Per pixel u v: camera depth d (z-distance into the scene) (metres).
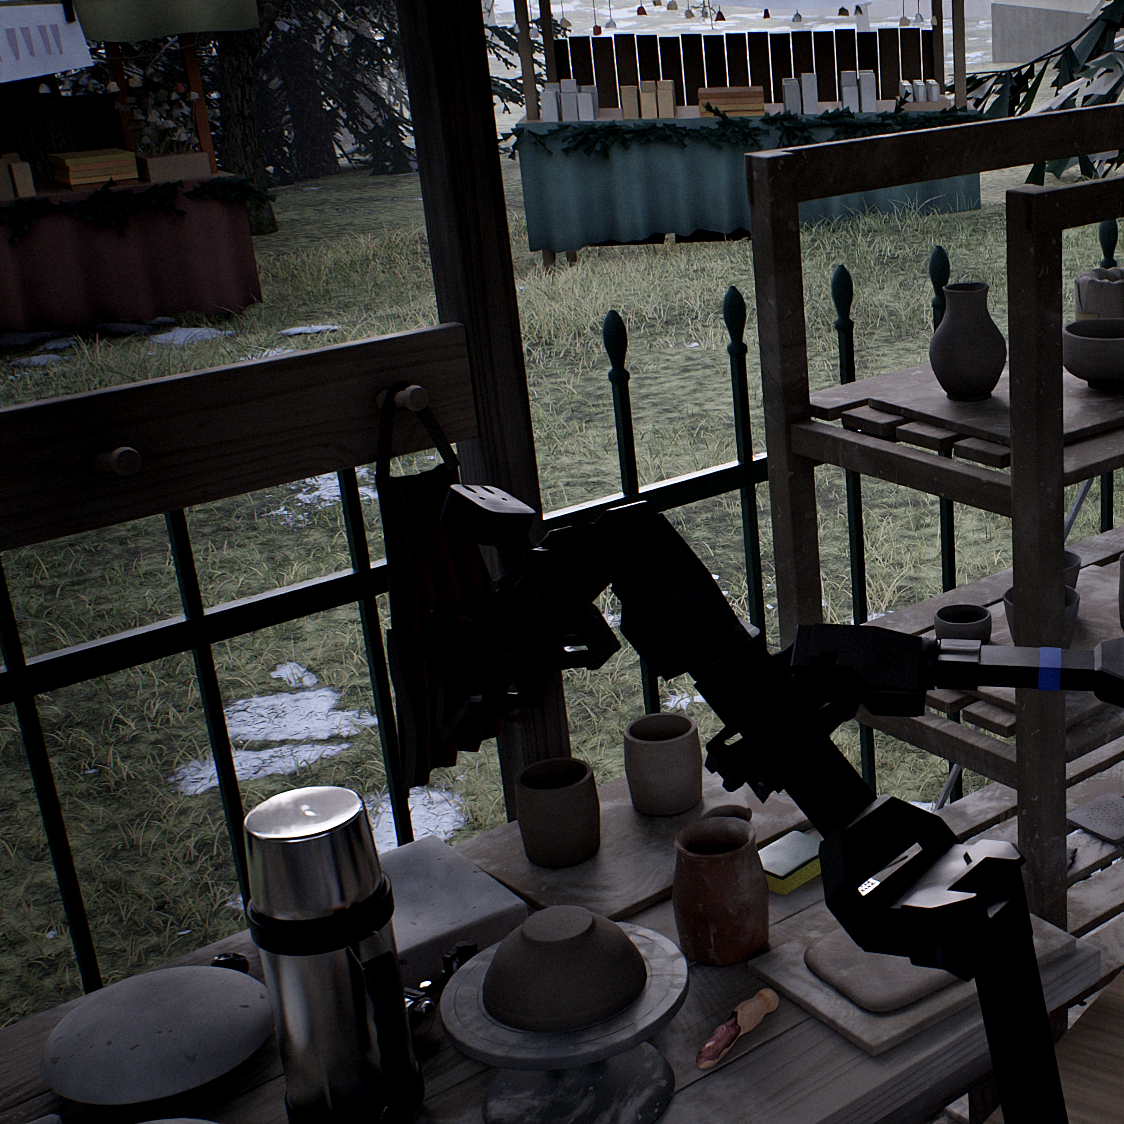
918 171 2.163
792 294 2.036
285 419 1.689
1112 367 2.049
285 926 1.383
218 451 1.650
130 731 4.124
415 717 1.821
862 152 2.092
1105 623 2.260
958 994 1.645
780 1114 1.505
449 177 1.750
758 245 2.017
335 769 3.979
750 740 1.139
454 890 1.787
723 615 1.151
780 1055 1.582
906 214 10.991
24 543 1.548
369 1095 1.452
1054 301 1.764
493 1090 1.513
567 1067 1.404
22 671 1.727
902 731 2.093
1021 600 1.878
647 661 1.125
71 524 1.572
